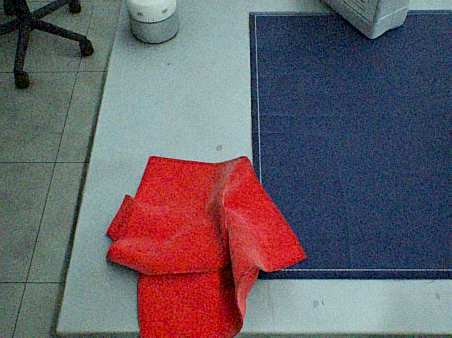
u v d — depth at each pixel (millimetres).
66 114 1717
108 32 1946
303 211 510
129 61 638
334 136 562
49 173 1582
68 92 1774
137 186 533
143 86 614
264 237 485
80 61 1860
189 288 466
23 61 1764
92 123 1692
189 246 473
